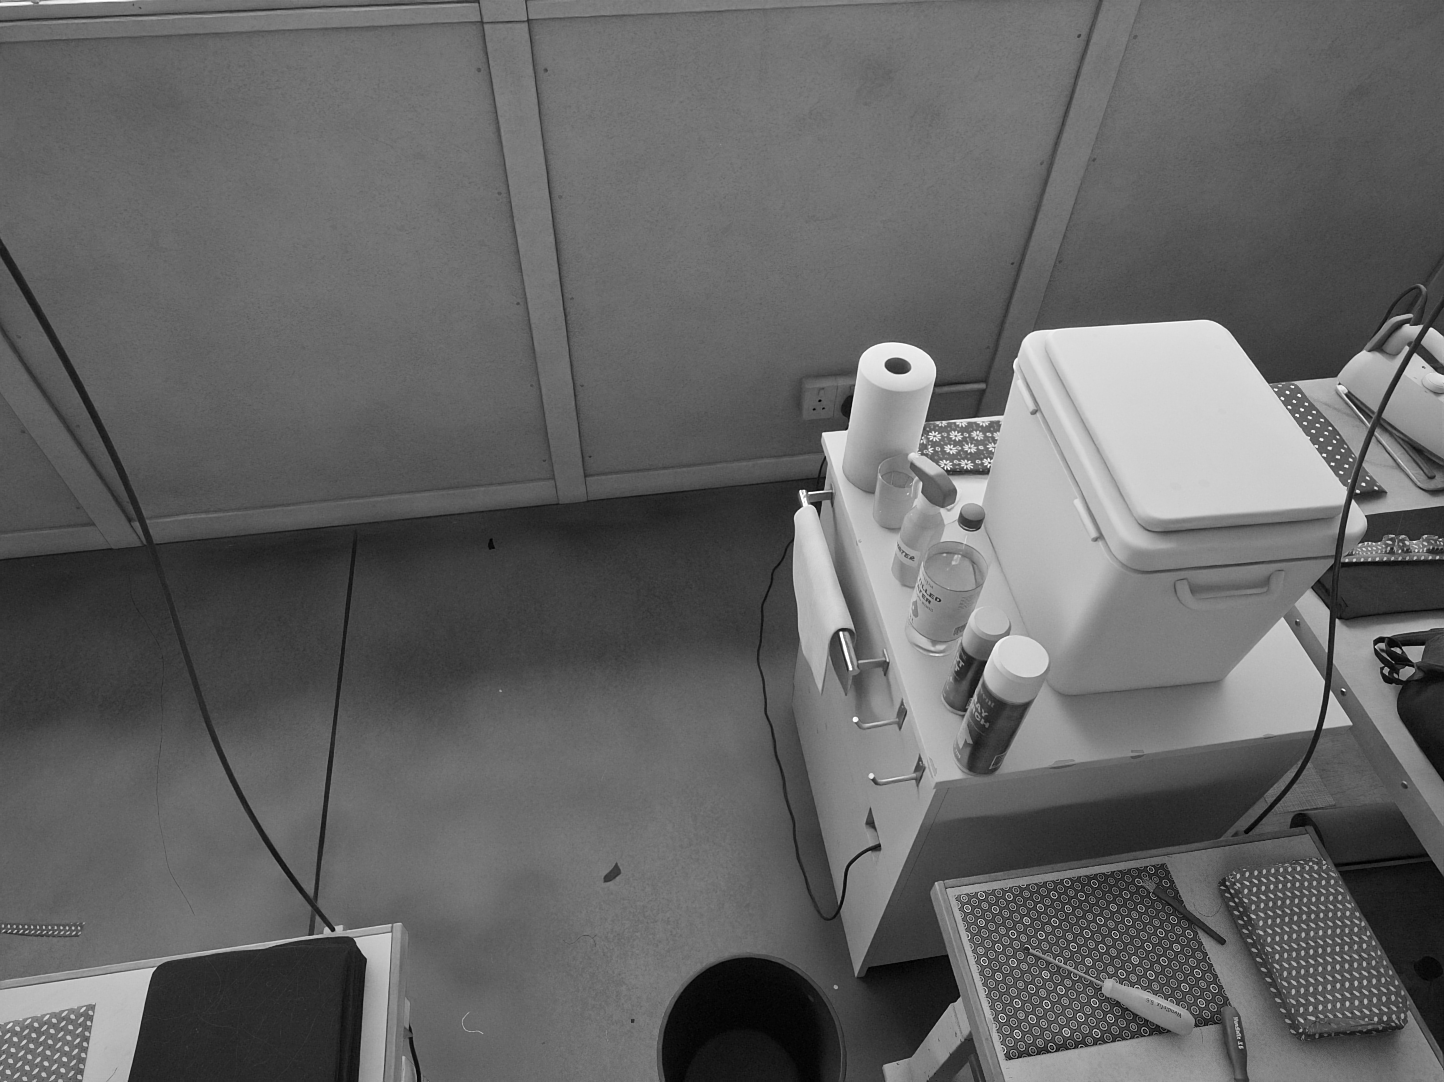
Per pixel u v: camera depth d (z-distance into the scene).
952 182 2.158
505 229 2.078
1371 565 1.473
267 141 1.861
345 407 2.375
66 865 2.044
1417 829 1.256
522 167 1.962
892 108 2.004
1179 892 1.291
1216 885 1.298
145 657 2.381
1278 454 1.138
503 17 1.743
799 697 2.213
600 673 2.374
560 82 1.861
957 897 1.281
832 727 1.892
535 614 2.485
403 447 2.502
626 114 1.928
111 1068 1.134
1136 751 1.280
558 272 2.163
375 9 1.707
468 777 2.190
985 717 1.153
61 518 2.507
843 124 2.014
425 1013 1.870
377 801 2.149
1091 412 1.181
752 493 2.773
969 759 1.228
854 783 1.756
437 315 2.216
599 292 2.235
